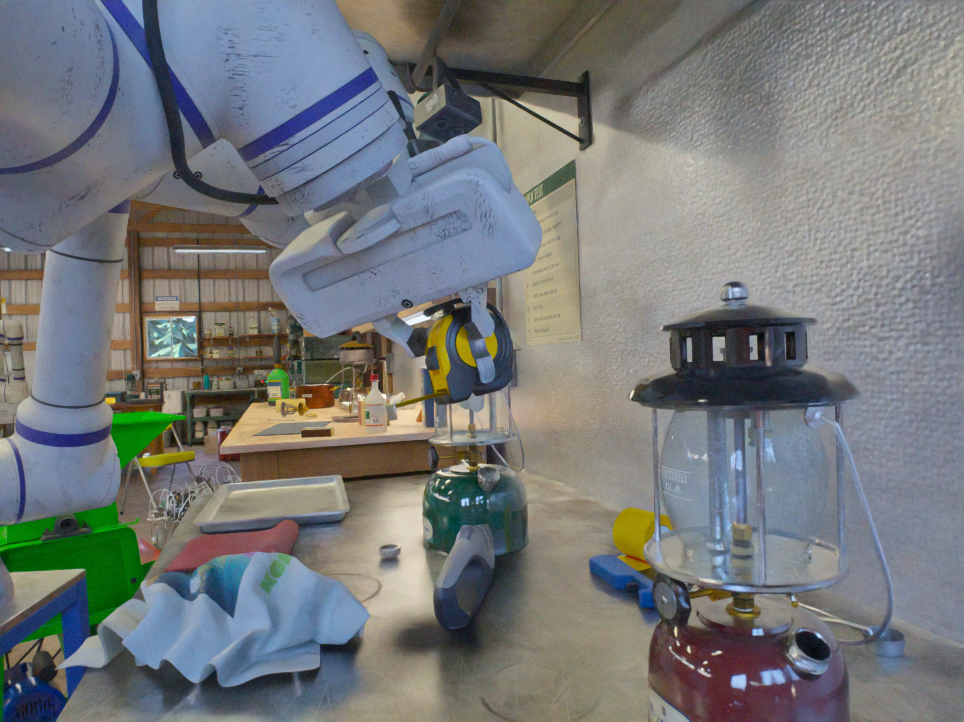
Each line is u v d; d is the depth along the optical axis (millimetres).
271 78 331
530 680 513
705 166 849
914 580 578
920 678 480
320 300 460
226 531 1014
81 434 1093
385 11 1143
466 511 840
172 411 9338
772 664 356
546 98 1330
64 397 1073
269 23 321
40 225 316
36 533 1715
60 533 1737
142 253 9765
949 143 532
